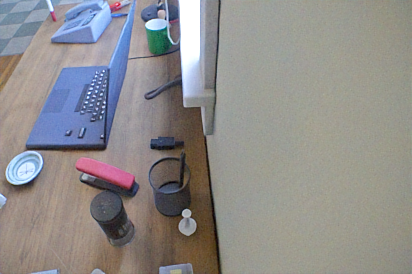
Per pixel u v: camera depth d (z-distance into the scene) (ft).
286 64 0.469
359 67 0.264
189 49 1.752
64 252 1.741
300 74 0.414
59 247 1.762
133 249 1.767
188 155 2.248
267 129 0.609
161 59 3.091
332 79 0.321
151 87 2.783
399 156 0.216
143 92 2.737
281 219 0.538
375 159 0.249
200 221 1.893
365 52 0.252
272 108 0.565
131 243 1.792
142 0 4.140
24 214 1.908
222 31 1.144
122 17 3.782
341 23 0.288
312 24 0.358
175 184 2.068
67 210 1.937
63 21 3.788
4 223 1.859
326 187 0.351
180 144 2.280
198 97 1.479
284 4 0.450
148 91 2.745
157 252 1.756
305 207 0.421
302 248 0.434
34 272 1.650
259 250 0.720
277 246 0.566
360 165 0.274
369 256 0.259
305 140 0.413
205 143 2.478
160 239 1.812
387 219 0.233
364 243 0.268
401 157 0.214
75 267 1.681
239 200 0.985
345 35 0.283
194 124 2.460
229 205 1.231
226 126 1.204
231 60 0.988
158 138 2.289
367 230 0.263
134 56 3.141
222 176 1.426
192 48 1.759
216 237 1.899
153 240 1.807
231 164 1.125
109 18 3.643
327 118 0.341
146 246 1.781
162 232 1.843
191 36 1.855
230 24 0.955
